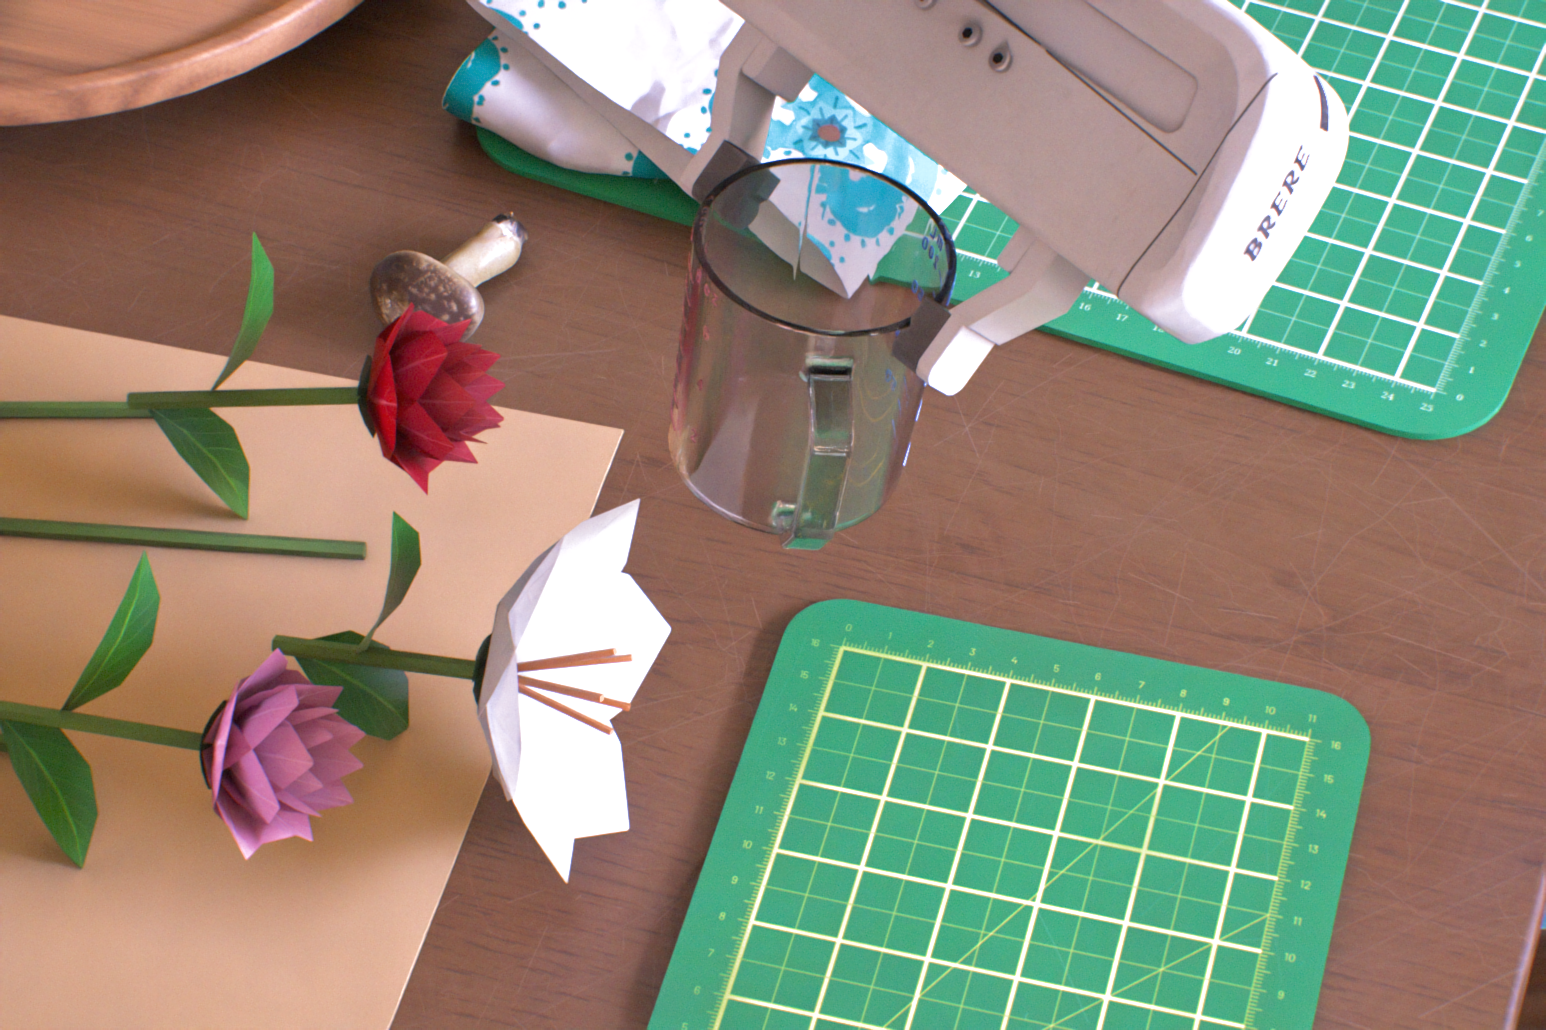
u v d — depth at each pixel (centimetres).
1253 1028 102.0
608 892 106.0
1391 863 105.9
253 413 118.3
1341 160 93.4
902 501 115.3
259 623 112.6
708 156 99.5
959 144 94.6
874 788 107.7
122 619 103.6
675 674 111.1
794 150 121.3
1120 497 115.2
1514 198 123.0
